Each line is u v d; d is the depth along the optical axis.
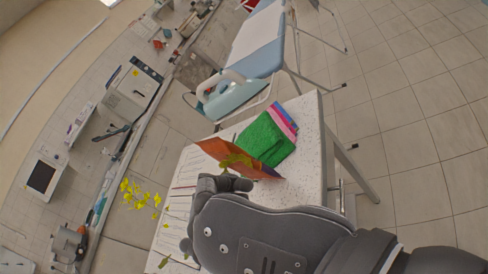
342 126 1.461
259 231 0.112
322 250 0.094
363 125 1.337
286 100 2.087
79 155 1.854
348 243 0.087
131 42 2.678
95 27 2.270
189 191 0.689
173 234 0.615
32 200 1.373
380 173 1.092
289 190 0.433
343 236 0.095
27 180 1.236
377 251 0.074
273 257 0.103
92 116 2.063
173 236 0.609
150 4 3.108
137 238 1.551
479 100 0.789
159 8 2.897
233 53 1.106
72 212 1.638
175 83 2.349
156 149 1.952
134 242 1.520
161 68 2.971
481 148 0.703
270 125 0.518
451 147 0.841
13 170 1.298
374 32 1.681
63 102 1.837
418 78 1.170
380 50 1.534
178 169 0.858
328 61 1.944
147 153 1.870
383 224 0.934
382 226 0.932
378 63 1.489
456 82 0.943
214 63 3.017
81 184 1.791
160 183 1.879
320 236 0.097
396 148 1.090
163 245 0.620
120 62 2.484
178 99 2.320
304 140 0.478
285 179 0.456
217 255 0.123
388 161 1.091
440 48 1.111
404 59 1.319
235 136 0.688
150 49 2.902
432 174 0.866
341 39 1.950
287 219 0.109
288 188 0.437
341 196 0.434
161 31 3.150
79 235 1.337
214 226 0.124
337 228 0.098
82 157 1.873
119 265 1.344
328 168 0.519
